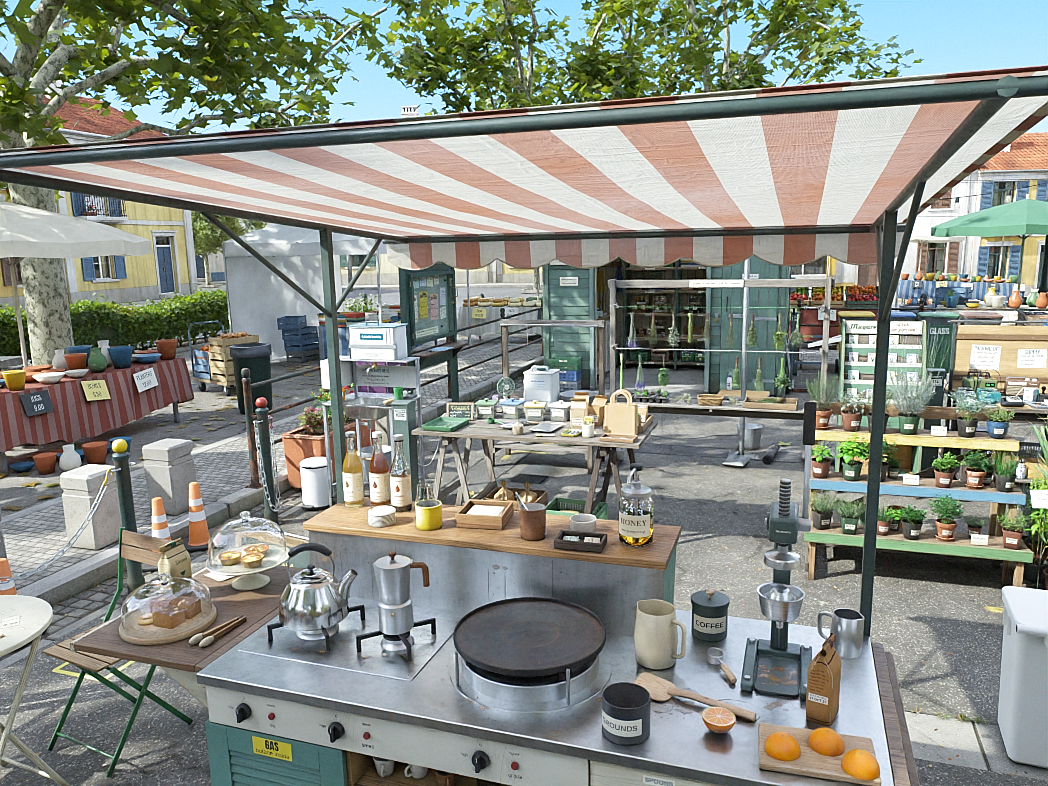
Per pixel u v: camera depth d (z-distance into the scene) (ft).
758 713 6.198
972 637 13.375
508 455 25.514
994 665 12.494
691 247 9.126
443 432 18.005
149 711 11.750
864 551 7.231
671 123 3.741
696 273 41.386
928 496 15.431
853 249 8.580
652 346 42.842
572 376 35.727
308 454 21.714
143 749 10.856
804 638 7.341
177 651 7.357
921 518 14.941
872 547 7.200
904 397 16.127
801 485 21.768
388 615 7.198
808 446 6.602
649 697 5.919
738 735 5.929
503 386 24.589
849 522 15.351
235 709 6.942
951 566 16.249
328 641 7.267
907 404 16.196
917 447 20.497
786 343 36.049
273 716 6.787
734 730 5.991
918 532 15.025
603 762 5.804
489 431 18.003
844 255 8.613
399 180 5.292
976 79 3.028
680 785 5.674
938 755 10.373
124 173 5.242
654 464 24.123
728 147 4.240
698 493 21.276
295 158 4.635
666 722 6.108
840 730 5.962
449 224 8.329
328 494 20.690
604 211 6.851
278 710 6.782
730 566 16.491
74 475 16.937
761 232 8.766
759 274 33.191
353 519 8.462
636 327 42.554
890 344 20.637
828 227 8.554
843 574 15.979
